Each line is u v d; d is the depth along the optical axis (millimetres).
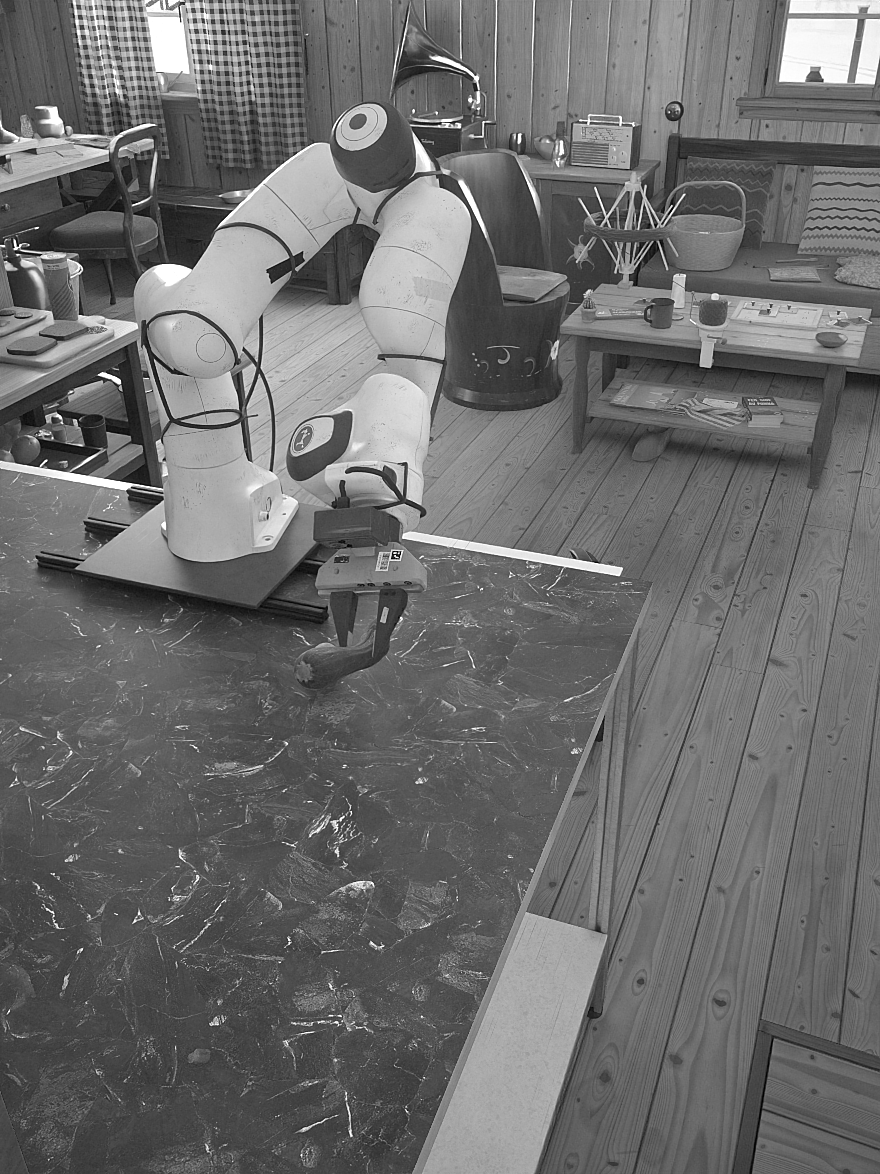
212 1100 885
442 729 1282
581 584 1557
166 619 1492
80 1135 862
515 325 4292
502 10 5094
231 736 1276
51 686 1364
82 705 1330
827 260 4762
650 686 2871
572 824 2438
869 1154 1792
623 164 4931
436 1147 1567
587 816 2459
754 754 2635
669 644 3035
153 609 1514
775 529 3594
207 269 1384
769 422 3904
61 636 1459
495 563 1611
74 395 4681
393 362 1365
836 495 3798
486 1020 1743
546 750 1248
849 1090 1887
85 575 1591
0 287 3113
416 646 1429
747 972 2095
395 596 1150
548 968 1827
